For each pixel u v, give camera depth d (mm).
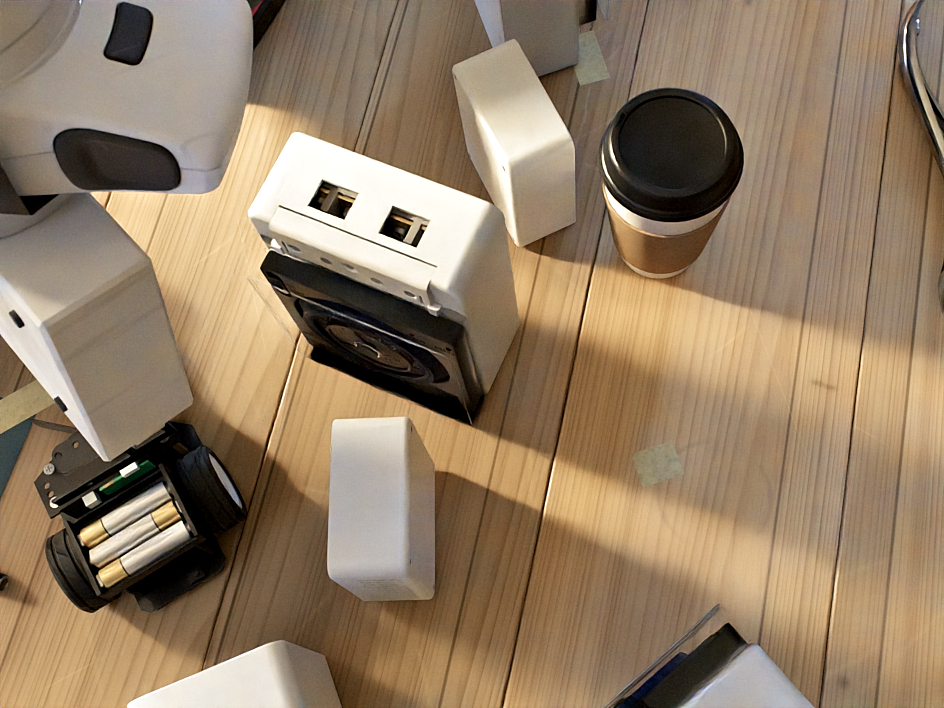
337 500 474
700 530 544
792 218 597
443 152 632
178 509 523
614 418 568
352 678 536
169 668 546
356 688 534
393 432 482
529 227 582
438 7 667
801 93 623
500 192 572
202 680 453
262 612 551
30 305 317
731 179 498
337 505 473
